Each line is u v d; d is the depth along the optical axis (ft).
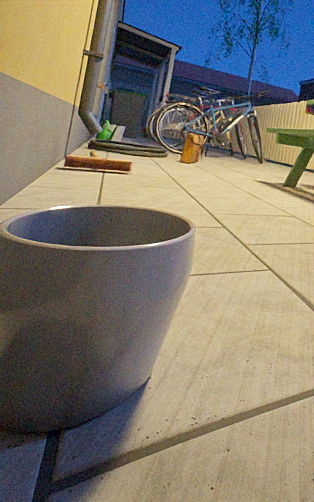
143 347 1.056
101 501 0.809
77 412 0.964
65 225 1.306
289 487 0.895
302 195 6.839
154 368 1.247
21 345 0.888
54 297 0.881
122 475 0.869
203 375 1.248
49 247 0.891
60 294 0.884
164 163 9.061
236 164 13.124
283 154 17.581
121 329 0.970
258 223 3.802
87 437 0.956
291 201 5.827
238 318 1.684
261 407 1.145
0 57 2.339
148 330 1.049
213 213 3.960
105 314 0.930
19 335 0.883
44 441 0.937
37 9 3.013
